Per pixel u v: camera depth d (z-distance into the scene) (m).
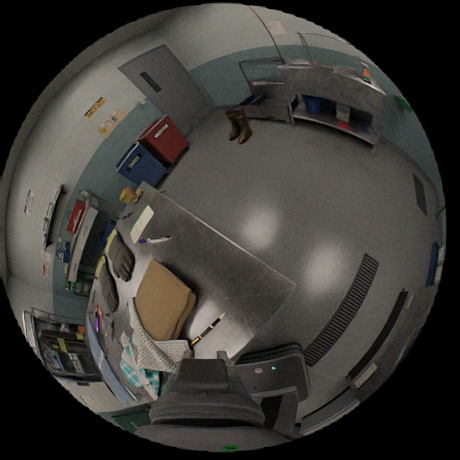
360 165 0.884
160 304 0.259
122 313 0.353
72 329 1.064
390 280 0.475
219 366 0.061
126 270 0.385
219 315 0.237
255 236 1.175
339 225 0.880
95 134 1.203
